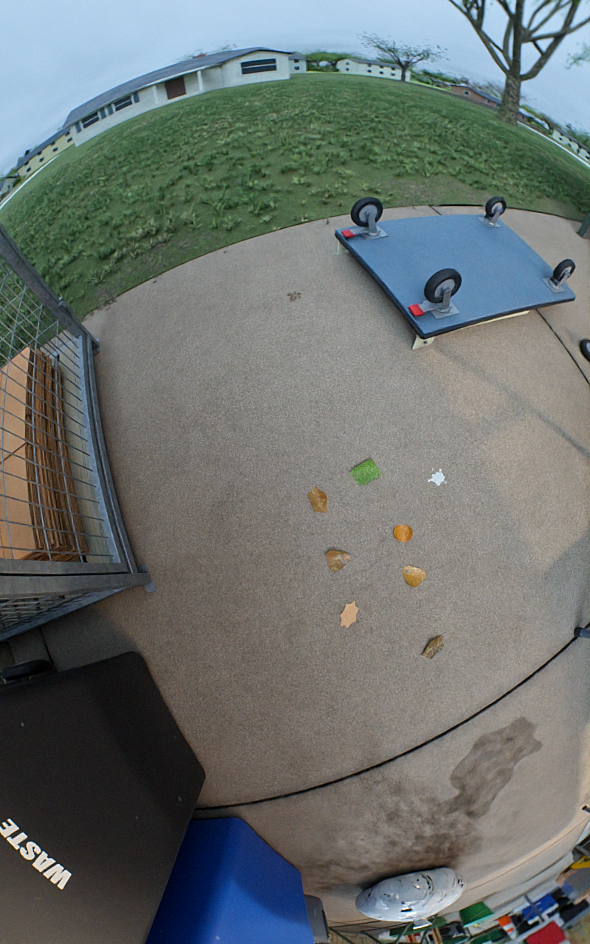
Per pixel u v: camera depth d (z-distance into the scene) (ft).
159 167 4.679
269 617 2.552
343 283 3.382
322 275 3.422
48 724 0.952
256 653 2.478
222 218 3.668
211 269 3.510
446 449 2.872
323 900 1.351
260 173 4.129
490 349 3.151
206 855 1.233
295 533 2.717
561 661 2.336
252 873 1.159
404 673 2.411
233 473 2.849
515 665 2.370
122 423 3.001
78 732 1.136
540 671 2.332
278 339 3.187
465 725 2.251
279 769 2.193
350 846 1.872
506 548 2.641
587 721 2.085
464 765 2.127
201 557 2.677
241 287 3.400
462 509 2.737
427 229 3.136
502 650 2.416
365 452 2.875
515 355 3.137
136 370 3.154
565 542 2.629
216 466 2.868
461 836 1.787
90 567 1.848
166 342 3.230
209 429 2.956
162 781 1.493
